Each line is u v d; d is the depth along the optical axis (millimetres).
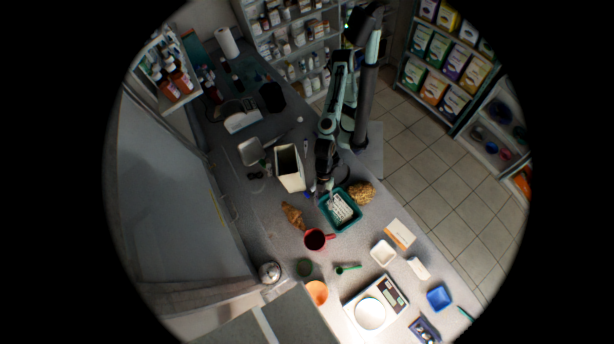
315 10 1445
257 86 1188
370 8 376
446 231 1513
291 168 908
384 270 681
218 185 801
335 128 459
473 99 1442
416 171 1772
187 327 271
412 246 704
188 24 1218
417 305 616
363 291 631
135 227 1848
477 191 1616
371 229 750
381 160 1006
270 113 1075
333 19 1649
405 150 1878
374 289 621
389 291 622
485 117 1438
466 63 1366
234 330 149
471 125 1793
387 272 677
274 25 1398
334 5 1461
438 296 615
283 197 849
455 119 1769
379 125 1102
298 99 1097
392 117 2067
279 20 1391
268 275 587
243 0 1121
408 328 577
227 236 610
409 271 668
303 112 1050
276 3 1390
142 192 1570
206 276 646
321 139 470
